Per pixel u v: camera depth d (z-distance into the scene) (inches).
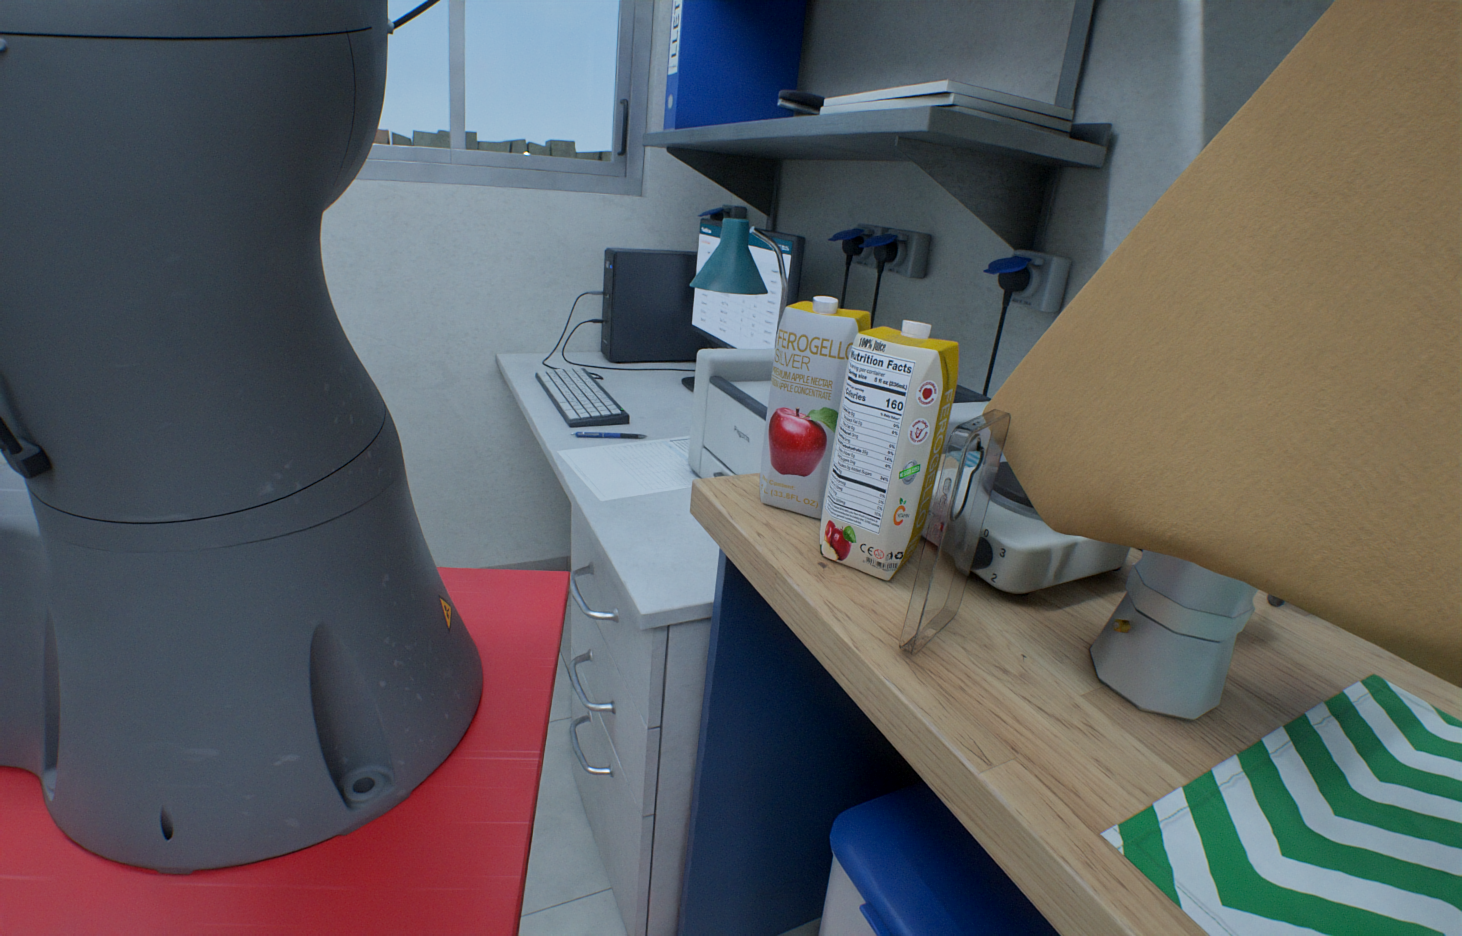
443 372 67.35
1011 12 38.09
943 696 16.19
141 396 9.09
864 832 31.82
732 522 24.09
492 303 66.82
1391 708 16.63
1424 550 10.33
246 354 9.64
